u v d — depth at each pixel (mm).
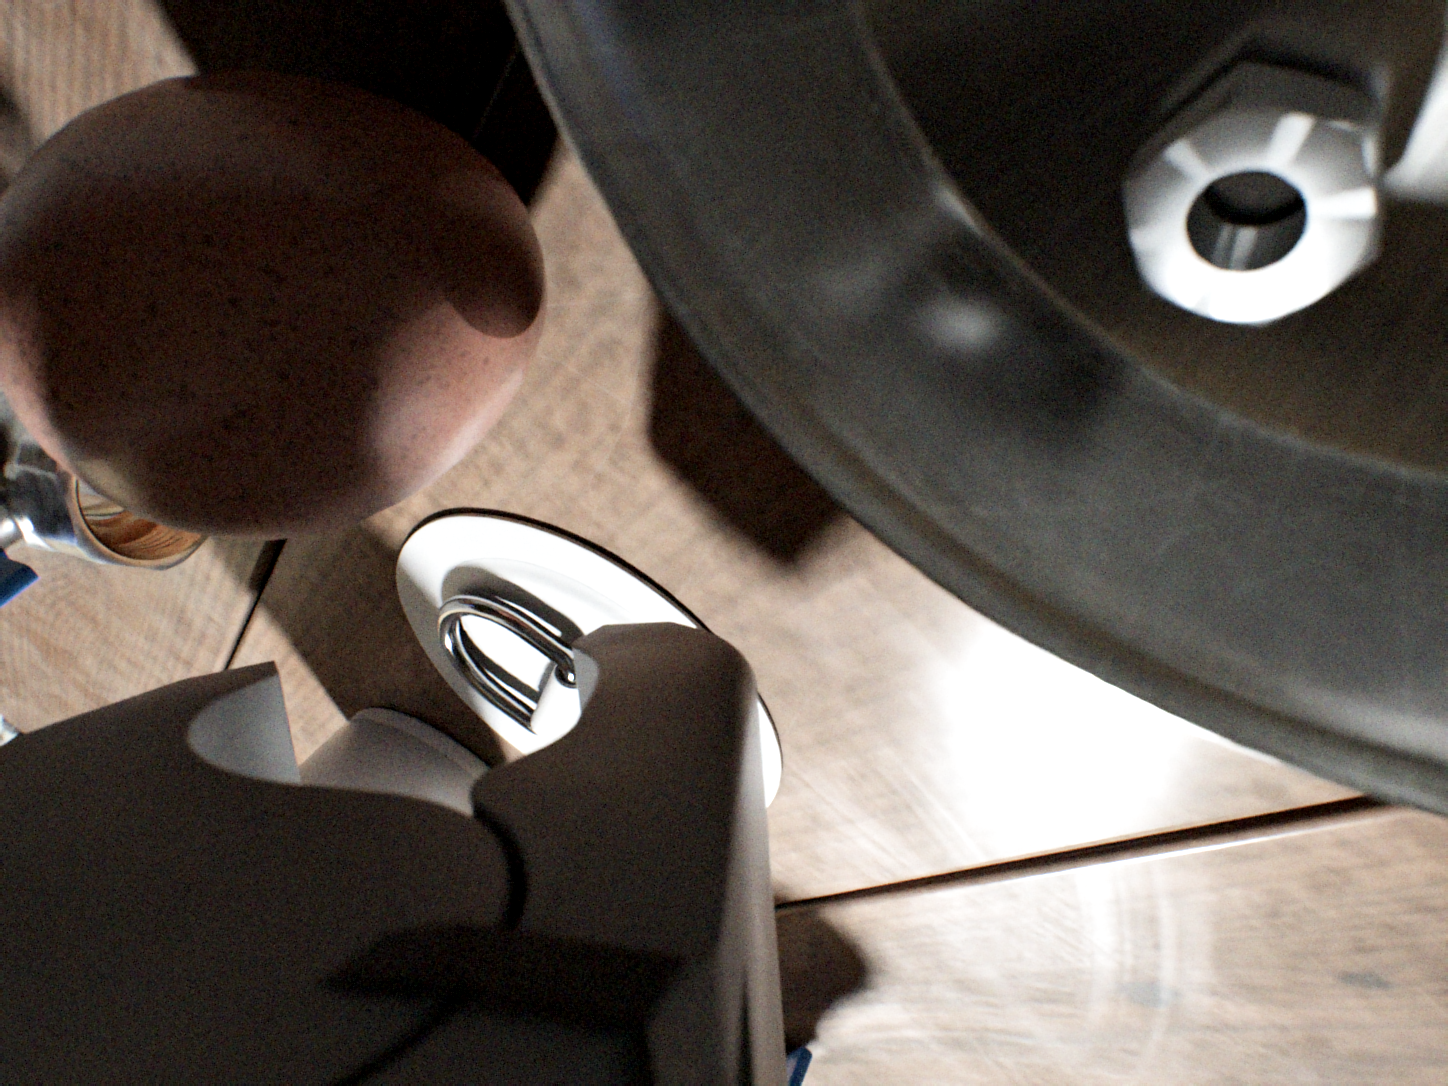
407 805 87
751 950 89
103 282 107
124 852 83
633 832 80
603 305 148
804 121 89
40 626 412
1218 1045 205
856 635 171
